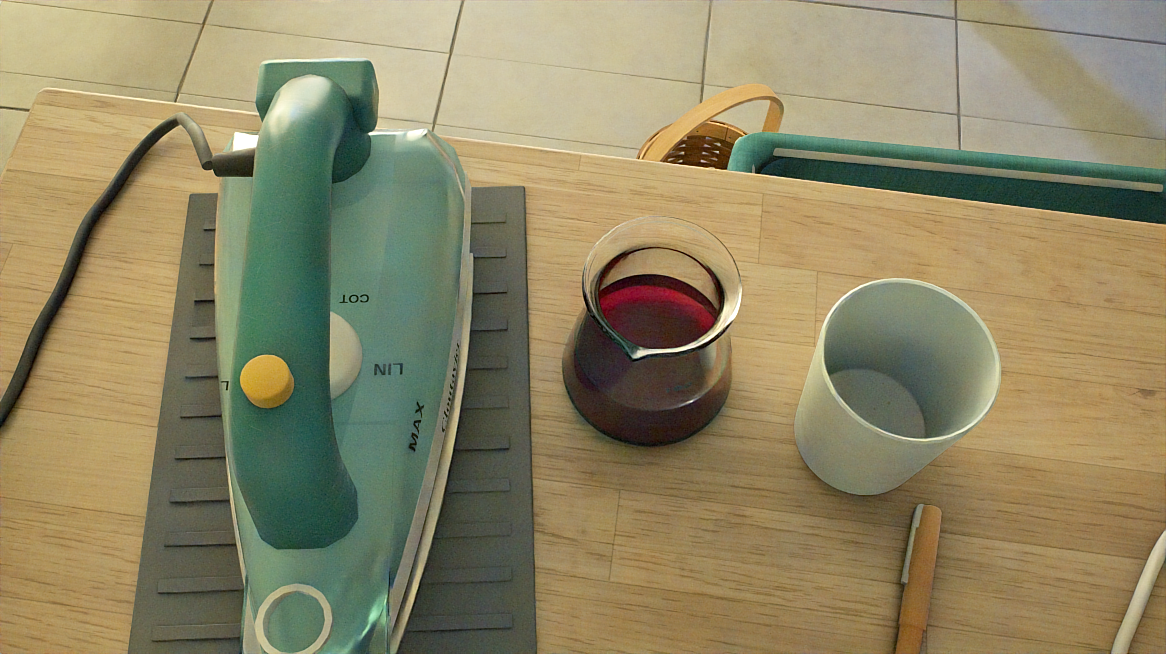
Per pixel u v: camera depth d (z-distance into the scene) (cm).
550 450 51.0
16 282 54.2
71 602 47.4
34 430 50.8
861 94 176.4
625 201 57.1
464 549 48.5
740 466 50.8
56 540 48.6
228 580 47.5
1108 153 172.3
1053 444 51.6
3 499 49.3
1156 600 48.4
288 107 41.5
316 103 42.3
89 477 49.9
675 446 51.2
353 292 45.2
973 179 85.6
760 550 49.1
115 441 50.7
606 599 48.0
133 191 56.7
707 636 47.3
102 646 46.6
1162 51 181.8
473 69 176.9
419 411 45.6
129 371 52.3
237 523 44.4
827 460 48.0
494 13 182.3
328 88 44.0
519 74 176.6
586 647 47.0
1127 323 54.6
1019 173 84.7
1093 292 55.3
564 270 55.2
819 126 173.4
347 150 46.4
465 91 174.9
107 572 48.0
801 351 53.5
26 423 51.0
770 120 146.4
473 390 51.9
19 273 54.5
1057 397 52.7
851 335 48.9
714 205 57.1
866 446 44.2
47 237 55.4
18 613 47.1
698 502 50.0
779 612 47.9
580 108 173.9
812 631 47.5
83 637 46.7
